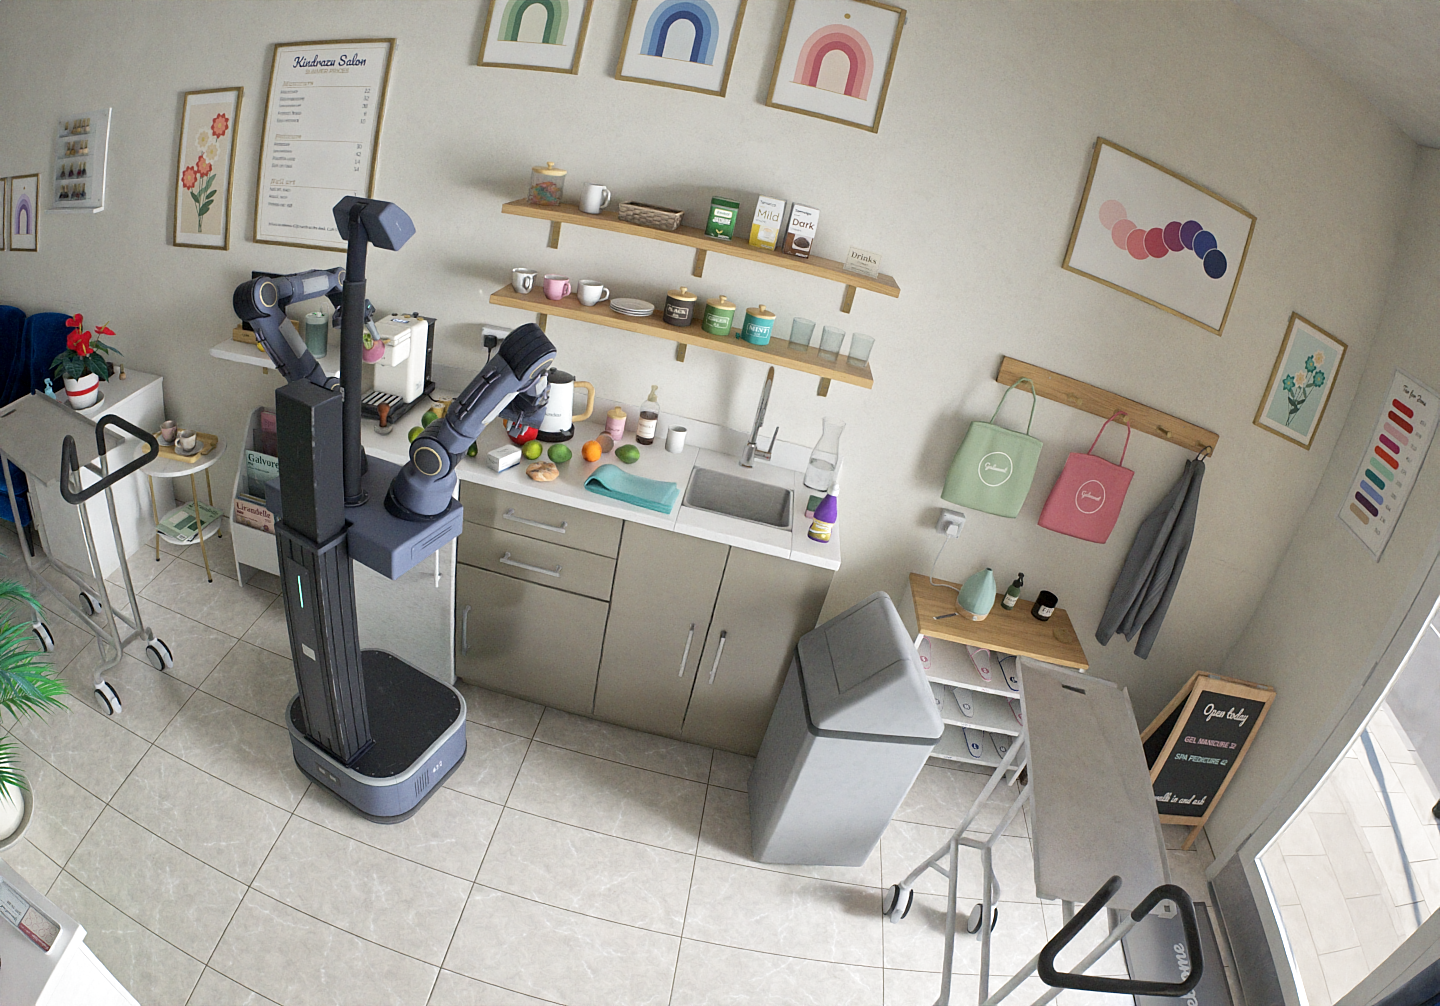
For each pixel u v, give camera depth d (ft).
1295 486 7.419
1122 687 9.153
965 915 6.938
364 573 7.657
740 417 8.073
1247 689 7.192
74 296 8.195
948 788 8.586
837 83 6.251
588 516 6.993
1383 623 5.668
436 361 8.167
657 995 5.708
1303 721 6.718
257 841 5.911
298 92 6.665
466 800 7.127
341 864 6.039
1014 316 7.142
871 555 8.667
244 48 6.403
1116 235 6.503
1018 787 8.755
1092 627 8.761
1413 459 5.457
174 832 5.594
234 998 4.440
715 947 6.262
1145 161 6.046
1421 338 5.342
